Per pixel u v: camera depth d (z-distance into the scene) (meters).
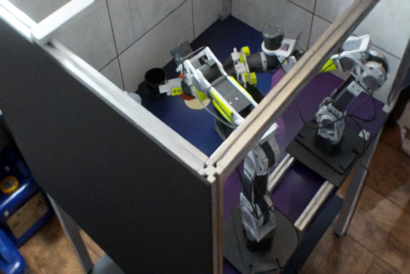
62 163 1.228
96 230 1.397
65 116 0.979
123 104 0.783
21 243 2.474
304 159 1.639
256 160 1.156
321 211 1.559
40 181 1.596
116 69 1.750
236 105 1.160
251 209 1.305
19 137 1.433
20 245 2.484
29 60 0.939
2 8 0.945
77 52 1.553
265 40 1.458
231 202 1.590
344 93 1.429
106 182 1.037
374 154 2.777
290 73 0.804
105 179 1.030
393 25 1.612
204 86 1.217
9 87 1.176
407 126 2.444
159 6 1.784
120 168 0.914
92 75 0.818
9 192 2.265
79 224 1.533
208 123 1.796
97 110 0.825
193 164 0.699
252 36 2.080
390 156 2.765
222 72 1.222
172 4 1.842
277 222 1.499
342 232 2.434
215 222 0.769
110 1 1.567
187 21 1.976
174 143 0.732
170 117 1.819
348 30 0.876
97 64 1.655
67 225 1.857
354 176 2.110
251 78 1.478
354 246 2.439
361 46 1.323
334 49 0.864
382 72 1.326
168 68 1.978
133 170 0.867
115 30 1.650
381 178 2.678
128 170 0.887
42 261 2.443
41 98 1.030
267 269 1.398
